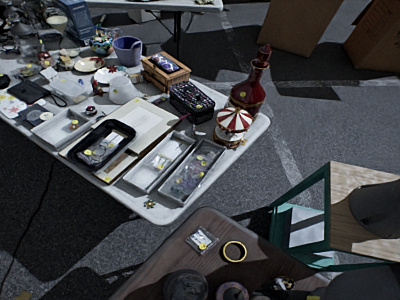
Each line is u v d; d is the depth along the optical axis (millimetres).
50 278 1317
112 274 1356
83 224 1495
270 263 789
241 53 2656
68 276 1330
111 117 1009
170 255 776
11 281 1291
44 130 990
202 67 2456
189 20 2953
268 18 2499
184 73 1127
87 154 879
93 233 1471
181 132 1058
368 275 368
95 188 1634
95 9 2912
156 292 715
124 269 1376
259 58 814
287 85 2419
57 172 1673
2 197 1541
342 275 407
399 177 986
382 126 2218
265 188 1749
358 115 2271
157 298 706
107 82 1174
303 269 787
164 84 1140
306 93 2377
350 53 2786
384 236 826
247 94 939
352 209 874
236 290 701
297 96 2340
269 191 1738
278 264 789
